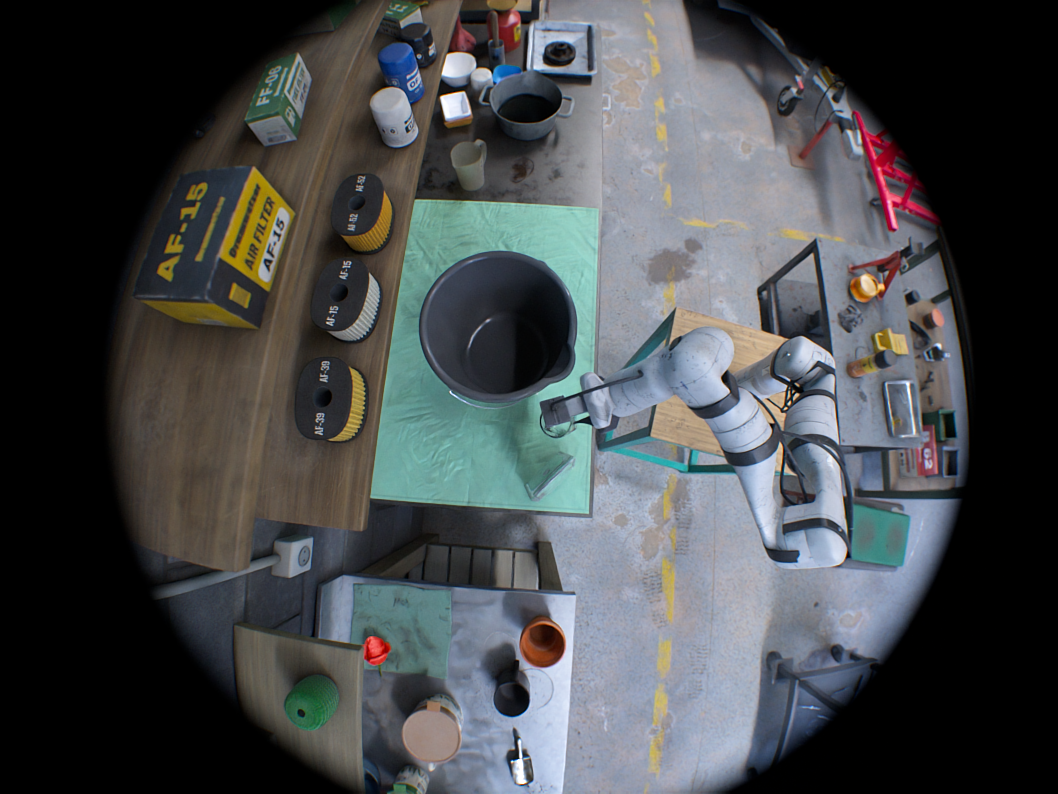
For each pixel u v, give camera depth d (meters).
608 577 1.768
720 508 1.833
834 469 0.549
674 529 1.812
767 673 1.675
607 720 1.636
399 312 1.077
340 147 0.724
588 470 0.998
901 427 1.389
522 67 1.269
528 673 0.926
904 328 1.479
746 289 2.061
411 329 1.067
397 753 0.875
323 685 0.533
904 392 1.418
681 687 1.667
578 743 1.612
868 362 1.318
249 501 0.331
